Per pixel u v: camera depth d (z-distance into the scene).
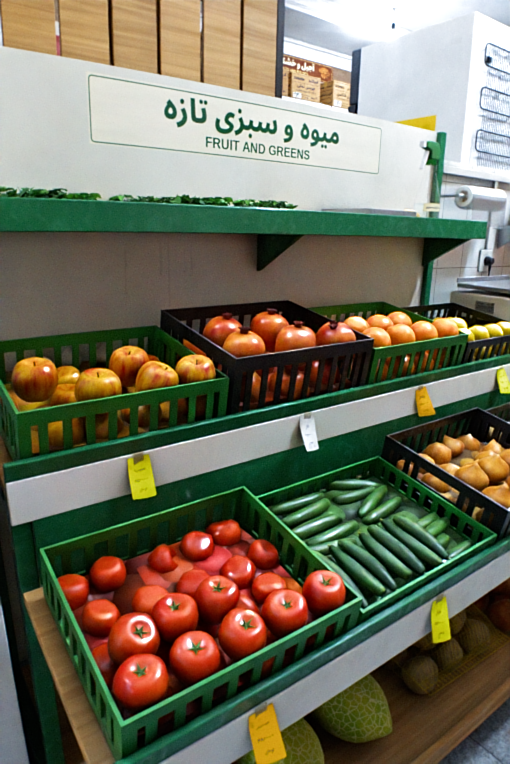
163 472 0.894
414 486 1.086
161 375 0.862
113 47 1.120
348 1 5.094
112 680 0.625
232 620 0.645
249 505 0.957
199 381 0.902
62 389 0.921
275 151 1.366
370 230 1.328
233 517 0.955
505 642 1.391
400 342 1.212
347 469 1.107
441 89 1.961
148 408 0.897
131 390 0.981
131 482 0.851
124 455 0.845
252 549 0.857
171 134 1.192
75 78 1.045
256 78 1.339
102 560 0.789
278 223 1.156
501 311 1.708
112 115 1.105
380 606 0.773
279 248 1.331
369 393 1.165
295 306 1.311
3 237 1.042
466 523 1.012
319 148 1.447
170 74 1.207
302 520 0.972
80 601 0.734
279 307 1.323
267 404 1.028
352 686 1.079
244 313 1.266
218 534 0.884
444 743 1.071
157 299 1.274
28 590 0.808
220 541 0.883
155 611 0.649
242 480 1.005
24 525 0.779
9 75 0.976
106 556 0.795
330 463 1.144
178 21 1.186
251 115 1.299
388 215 1.354
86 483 0.814
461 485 1.009
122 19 1.115
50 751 0.904
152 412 0.861
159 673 0.568
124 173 1.152
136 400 0.833
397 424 1.253
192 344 1.041
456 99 1.918
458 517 1.033
